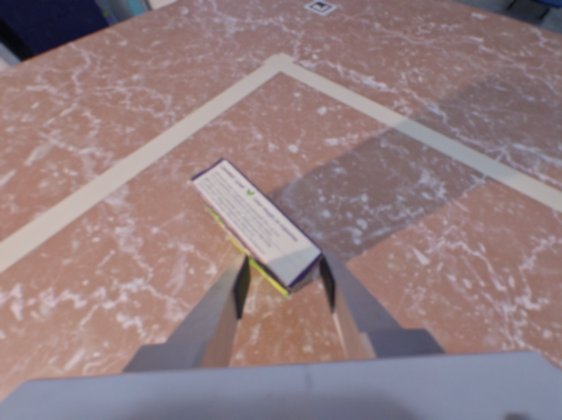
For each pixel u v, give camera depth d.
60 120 0.235
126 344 0.143
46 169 0.205
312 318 0.153
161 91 0.262
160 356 0.056
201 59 0.295
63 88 0.260
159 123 0.237
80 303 0.154
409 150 0.229
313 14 0.364
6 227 0.178
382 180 0.210
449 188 0.208
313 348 0.145
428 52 0.319
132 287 0.160
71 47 0.300
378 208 0.196
